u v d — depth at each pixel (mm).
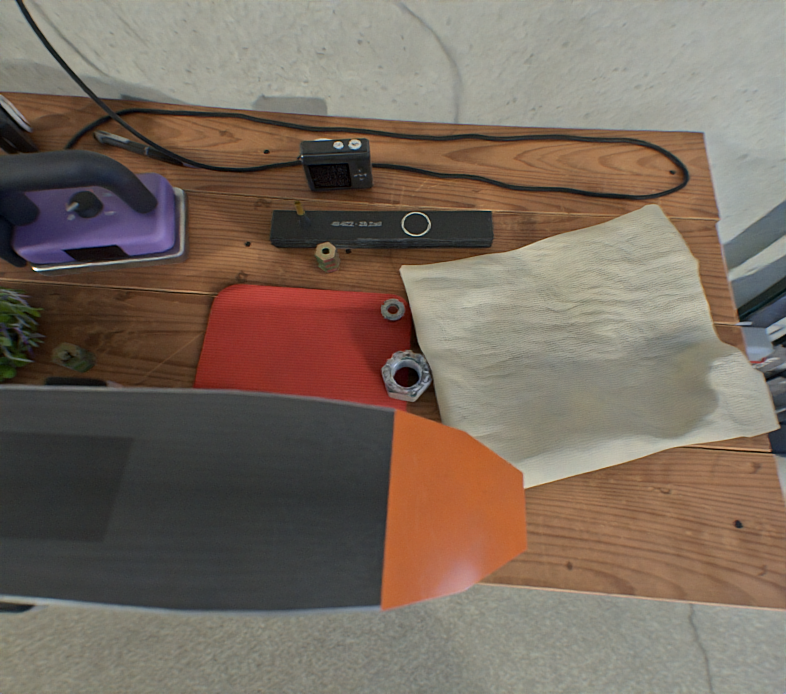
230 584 204
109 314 440
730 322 447
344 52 464
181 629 1091
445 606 1113
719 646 1098
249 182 499
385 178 505
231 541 210
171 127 524
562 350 430
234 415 230
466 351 425
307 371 418
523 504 285
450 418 379
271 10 430
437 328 416
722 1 402
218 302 442
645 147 524
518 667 1073
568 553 370
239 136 522
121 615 1100
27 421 230
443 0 412
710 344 432
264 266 462
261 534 212
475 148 522
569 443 365
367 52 462
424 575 231
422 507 241
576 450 364
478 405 387
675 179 508
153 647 1078
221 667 1065
